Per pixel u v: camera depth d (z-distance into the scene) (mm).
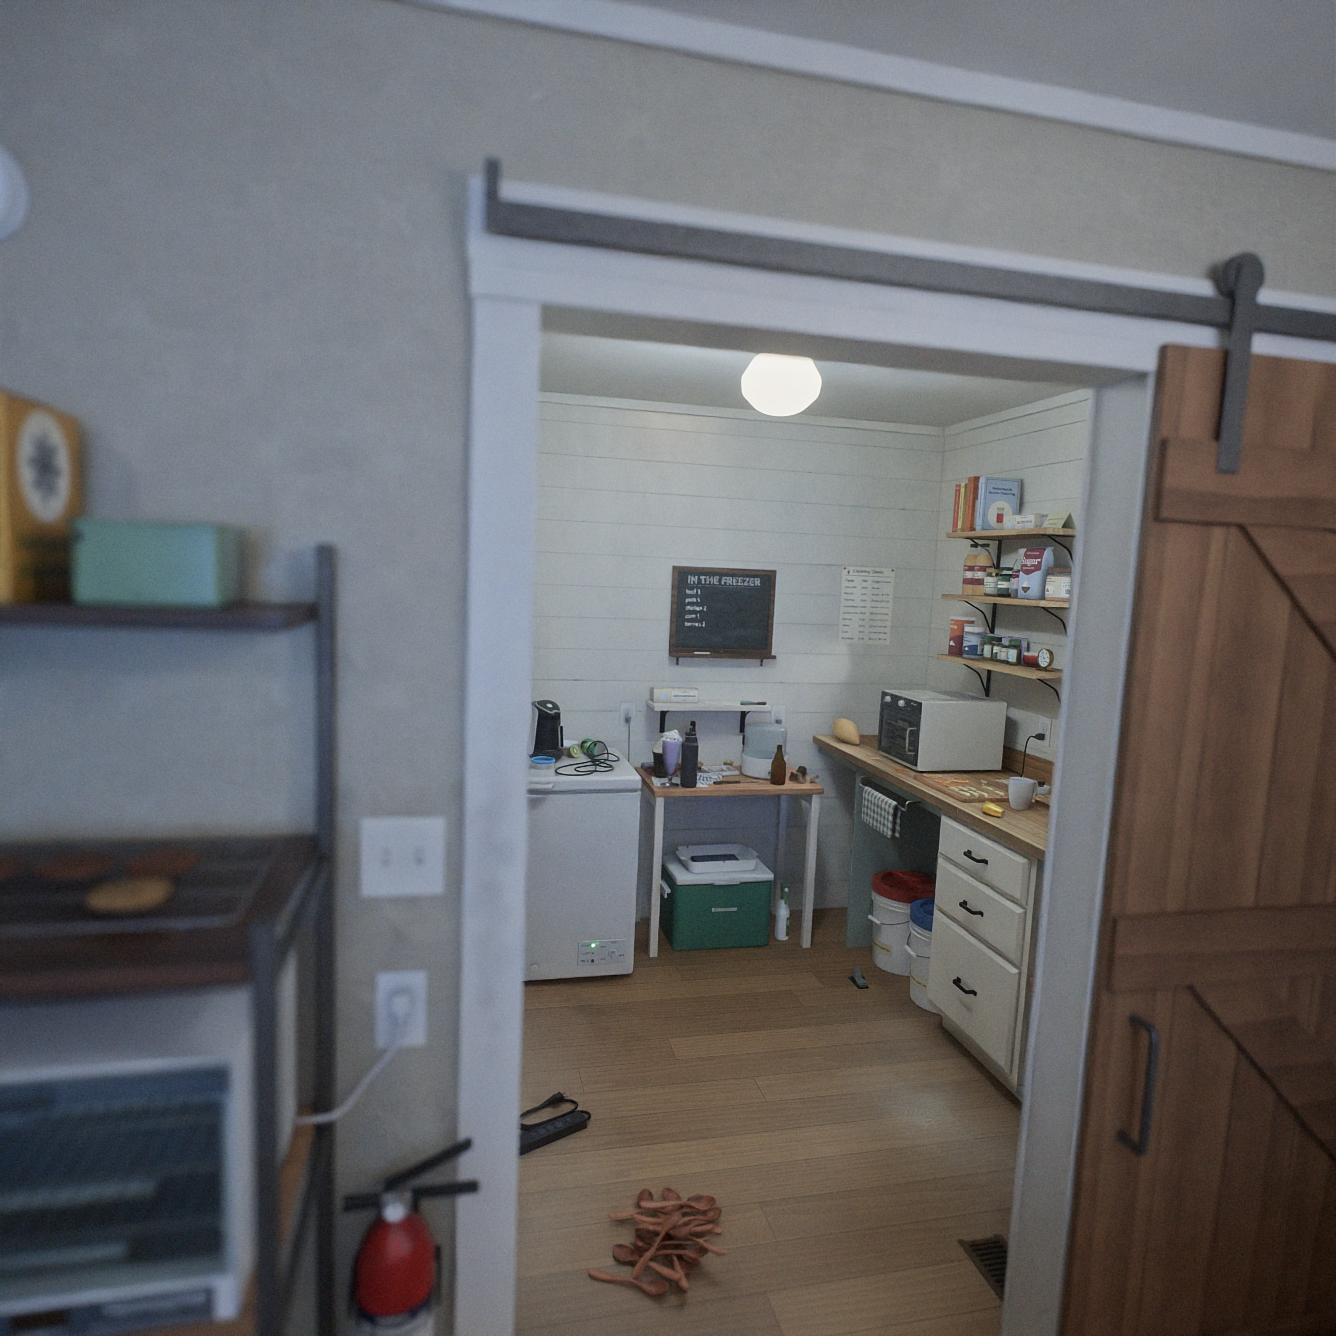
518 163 1173
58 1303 843
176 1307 868
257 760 1186
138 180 1076
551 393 3815
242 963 816
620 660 4043
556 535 3910
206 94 1082
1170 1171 1579
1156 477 1403
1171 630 1444
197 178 1090
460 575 1218
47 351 1076
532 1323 1936
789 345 1350
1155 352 1406
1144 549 1423
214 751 1173
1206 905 1527
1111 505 1503
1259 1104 1609
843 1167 2492
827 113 1259
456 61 1141
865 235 1273
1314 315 1426
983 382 3283
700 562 4074
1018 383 3275
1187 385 1396
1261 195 1437
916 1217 2309
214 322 1113
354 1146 1279
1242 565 1461
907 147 1292
